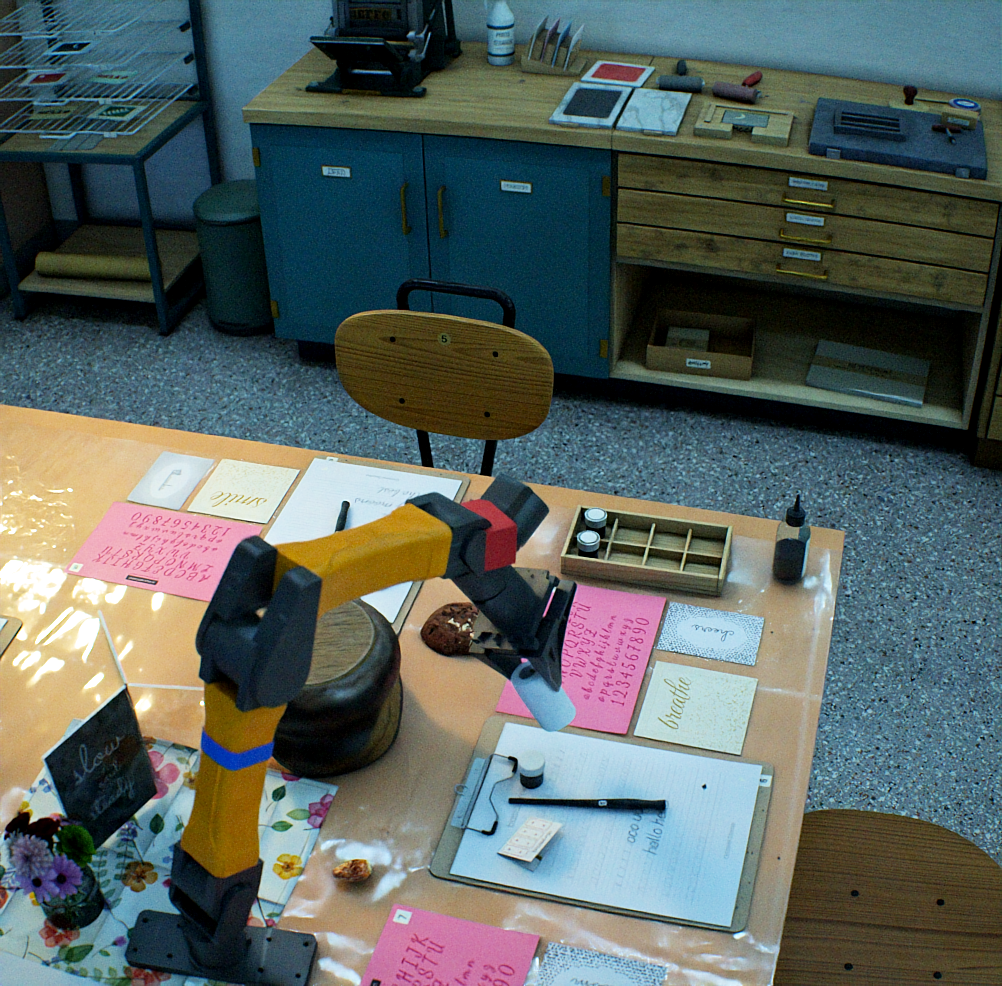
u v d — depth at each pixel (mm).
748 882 1415
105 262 3815
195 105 3748
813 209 2950
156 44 3751
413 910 1404
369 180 3221
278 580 1208
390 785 1544
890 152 2818
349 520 1913
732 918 1379
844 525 3069
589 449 3322
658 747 1573
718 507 3134
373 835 1487
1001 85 3149
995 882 1727
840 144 2848
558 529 1894
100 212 4185
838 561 1823
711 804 1499
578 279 3234
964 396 3211
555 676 1494
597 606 1768
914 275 2973
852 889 1739
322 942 1374
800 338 3500
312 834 1487
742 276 3127
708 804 1499
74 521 1939
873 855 1781
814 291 3656
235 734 1198
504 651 1458
